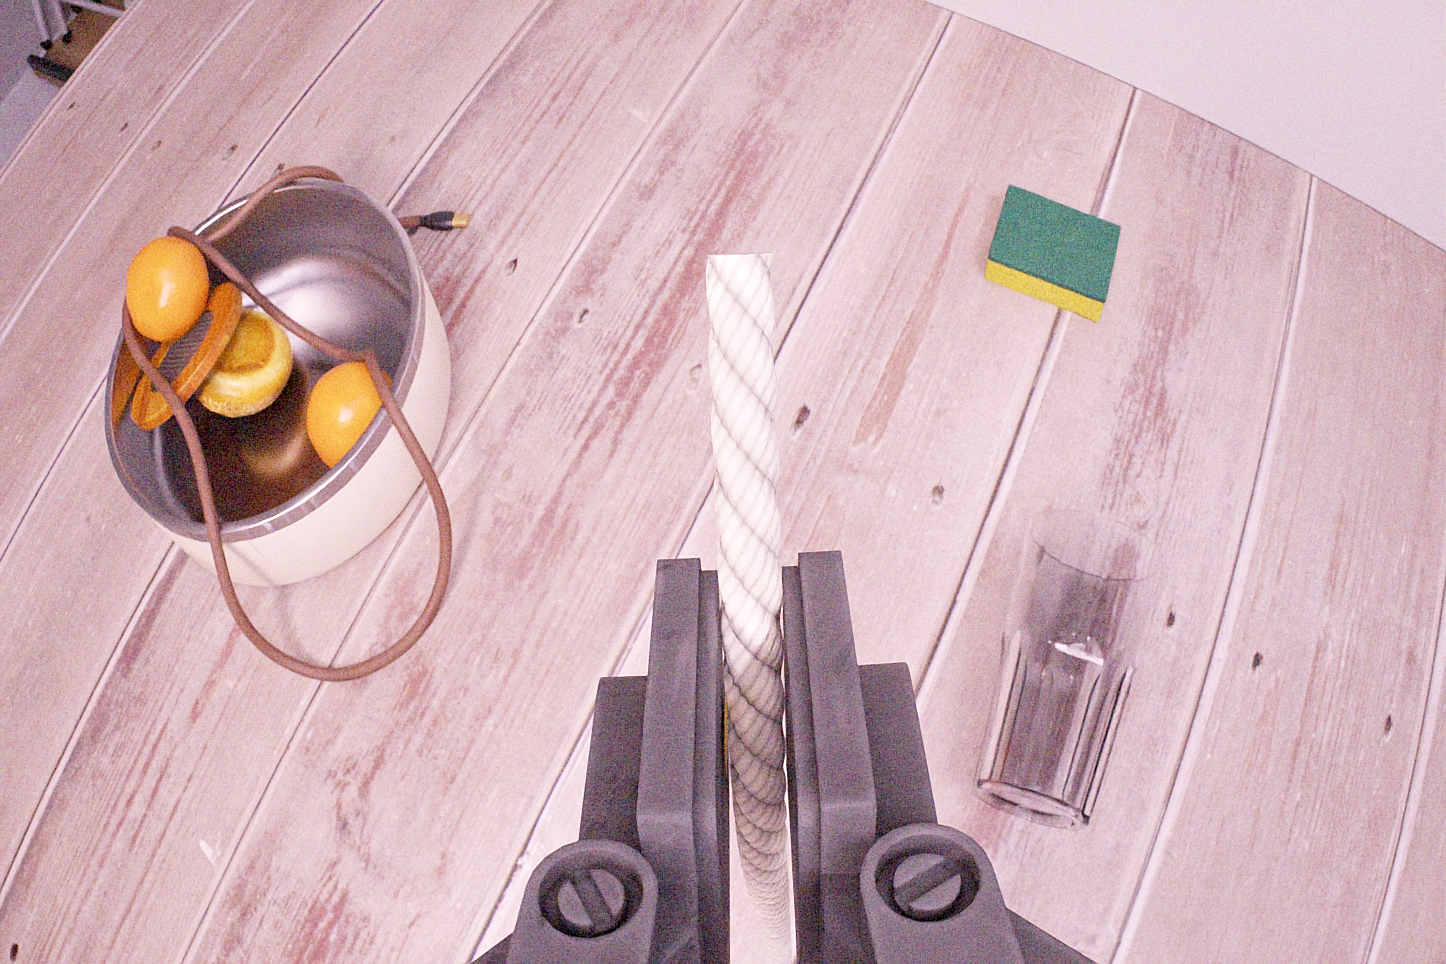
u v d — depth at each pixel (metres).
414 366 0.584
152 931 0.527
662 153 0.728
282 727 0.577
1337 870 0.504
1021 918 0.091
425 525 0.624
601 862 0.095
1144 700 0.555
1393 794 0.516
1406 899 0.490
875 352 0.653
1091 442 0.620
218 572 0.537
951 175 0.707
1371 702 0.540
